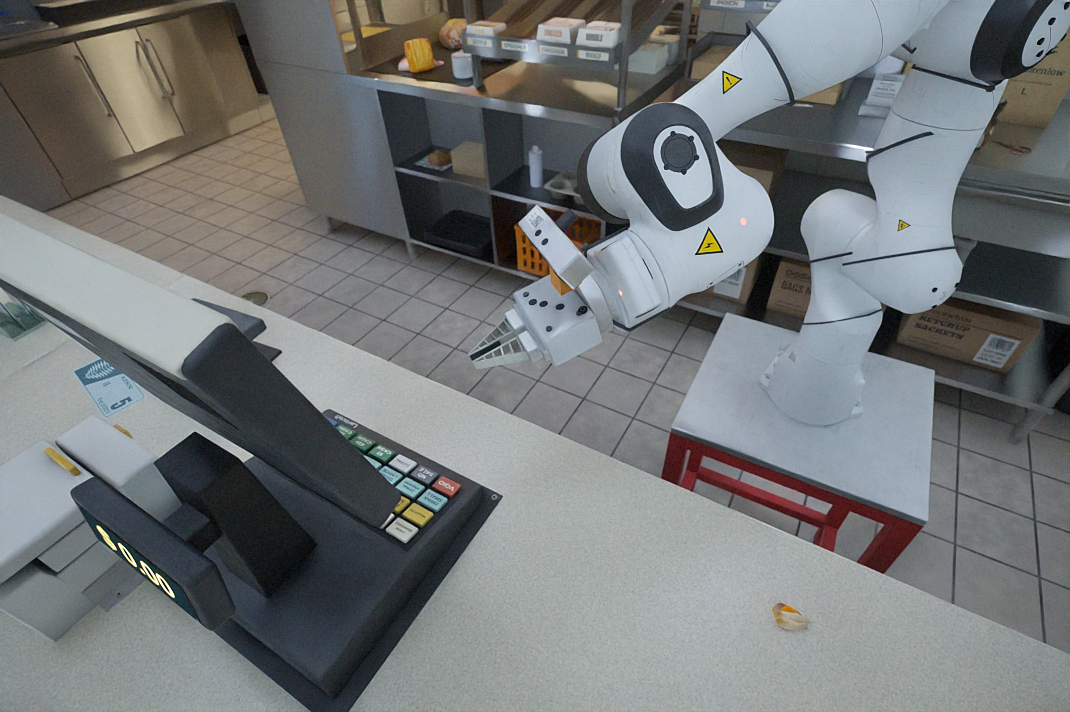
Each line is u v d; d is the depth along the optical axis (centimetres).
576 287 49.9
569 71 220.1
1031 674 57.4
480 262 256.3
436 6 570.4
